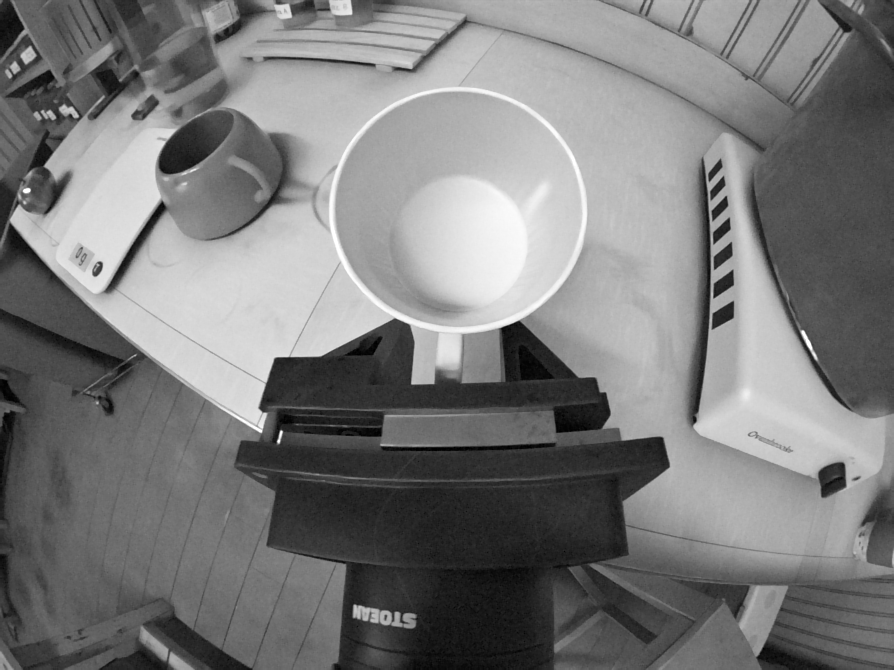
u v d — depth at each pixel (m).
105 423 1.024
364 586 0.066
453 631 0.055
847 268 0.124
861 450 0.158
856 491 0.208
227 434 1.062
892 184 0.072
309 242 0.283
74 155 0.346
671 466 0.231
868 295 0.111
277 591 0.893
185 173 0.218
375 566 0.068
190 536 0.924
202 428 1.061
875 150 0.078
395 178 0.158
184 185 0.222
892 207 0.077
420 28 0.385
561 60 0.400
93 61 0.237
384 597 0.062
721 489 0.223
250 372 0.245
